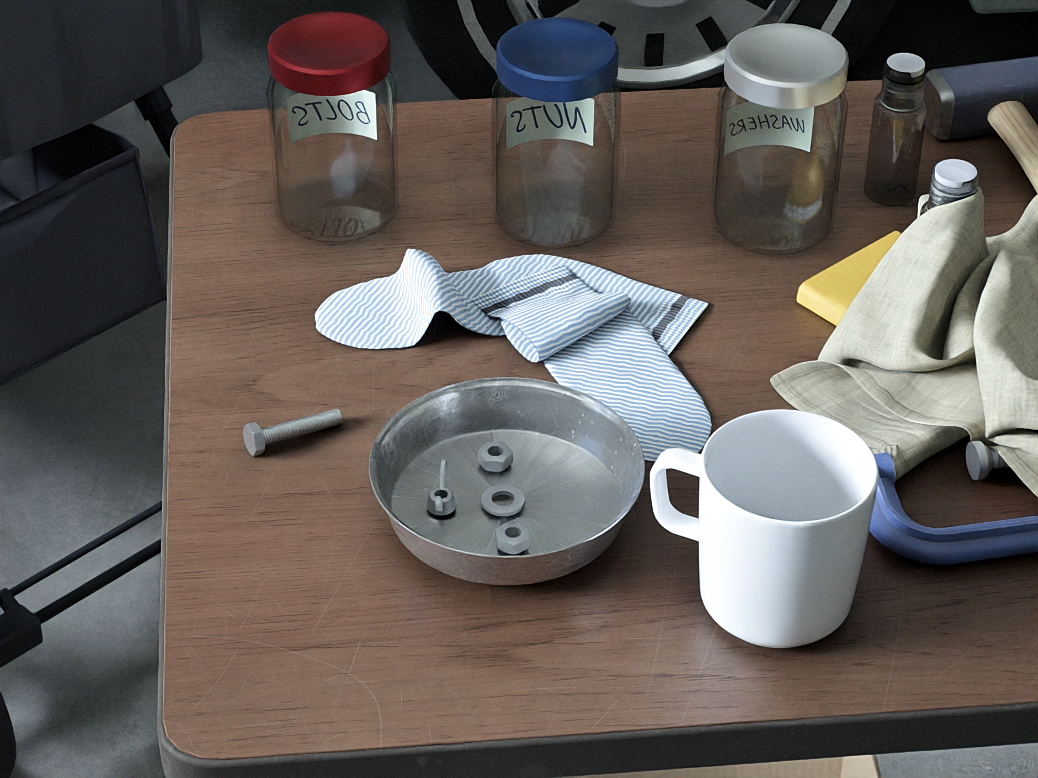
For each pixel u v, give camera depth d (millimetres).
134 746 2155
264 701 1186
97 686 2214
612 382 1386
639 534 1286
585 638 1223
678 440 1346
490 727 1173
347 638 1222
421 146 1590
